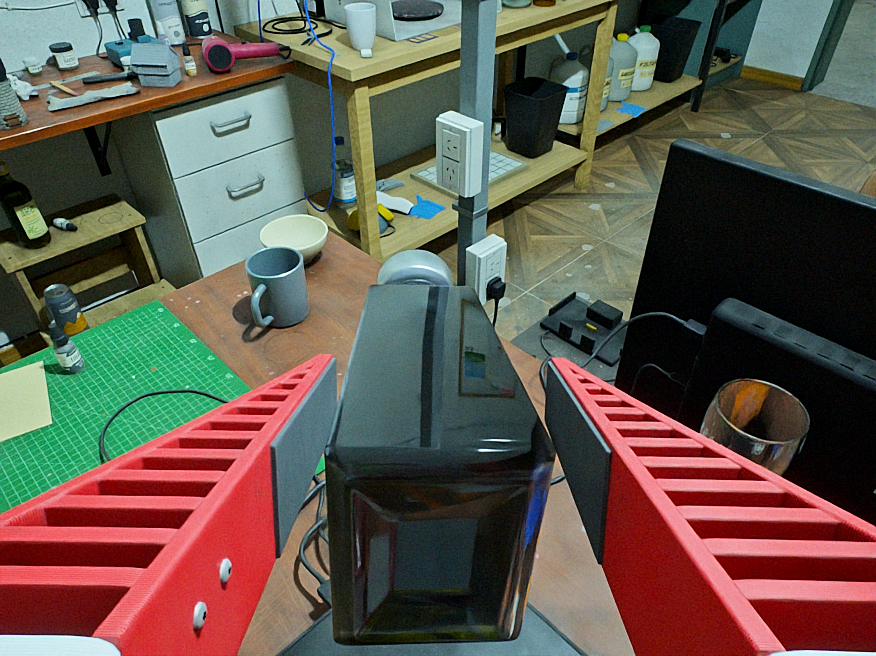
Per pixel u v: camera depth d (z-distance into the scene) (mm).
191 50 1729
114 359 857
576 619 583
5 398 800
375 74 1658
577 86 2793
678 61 3229
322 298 963
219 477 99
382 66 1661
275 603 598
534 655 508
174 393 806
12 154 1685
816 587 73
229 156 1702
